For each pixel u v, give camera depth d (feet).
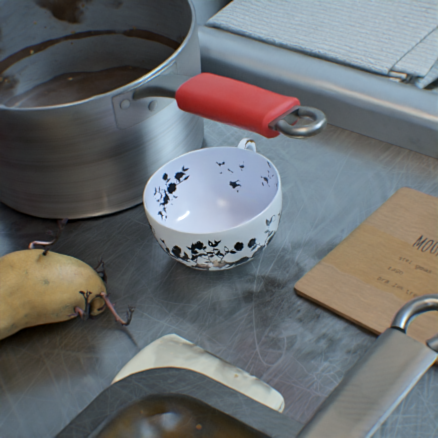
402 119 2.846
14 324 2.484
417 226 2.630
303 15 3.554
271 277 2.593
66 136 2.647
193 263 2.552
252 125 2.292
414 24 3.425
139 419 1.891
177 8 2.992
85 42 3.210
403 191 2.735
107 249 2.750
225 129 3.066
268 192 2.696
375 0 3.574
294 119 2.278
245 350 2.430
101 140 2.673
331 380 2.331
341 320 2.458
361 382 1.556
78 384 2.422
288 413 2.280
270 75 3.069
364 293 2.491
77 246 2.775
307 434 1.523
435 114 2.801
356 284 2.516
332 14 3.539
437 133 2.795
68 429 1.841
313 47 3.411
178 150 2.848
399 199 2.715
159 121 2.736
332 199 2.776
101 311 2.563
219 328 2.491
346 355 2.378
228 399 1.843
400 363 1.561
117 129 2.670
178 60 2.713
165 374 1.904
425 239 2.591
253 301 2.541
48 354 2.503
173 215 2.728
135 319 2.550
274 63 3.077
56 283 2.480
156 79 2.604
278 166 2.908
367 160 2.875
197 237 2.482
